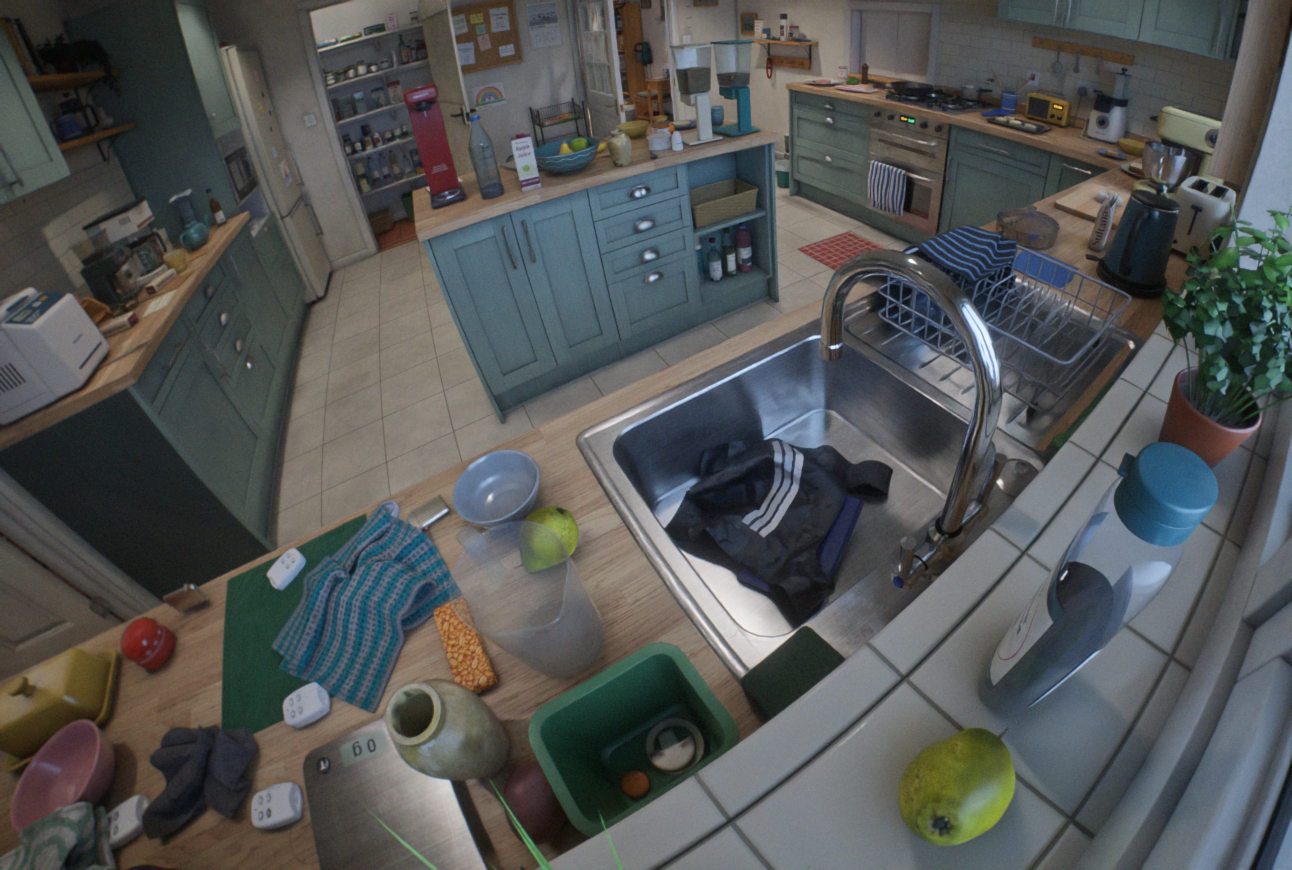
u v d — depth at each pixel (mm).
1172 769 191
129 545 782
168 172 1437
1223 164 718
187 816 178
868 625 490
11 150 498
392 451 1740
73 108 846
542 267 1783
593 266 1930
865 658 318
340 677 361
